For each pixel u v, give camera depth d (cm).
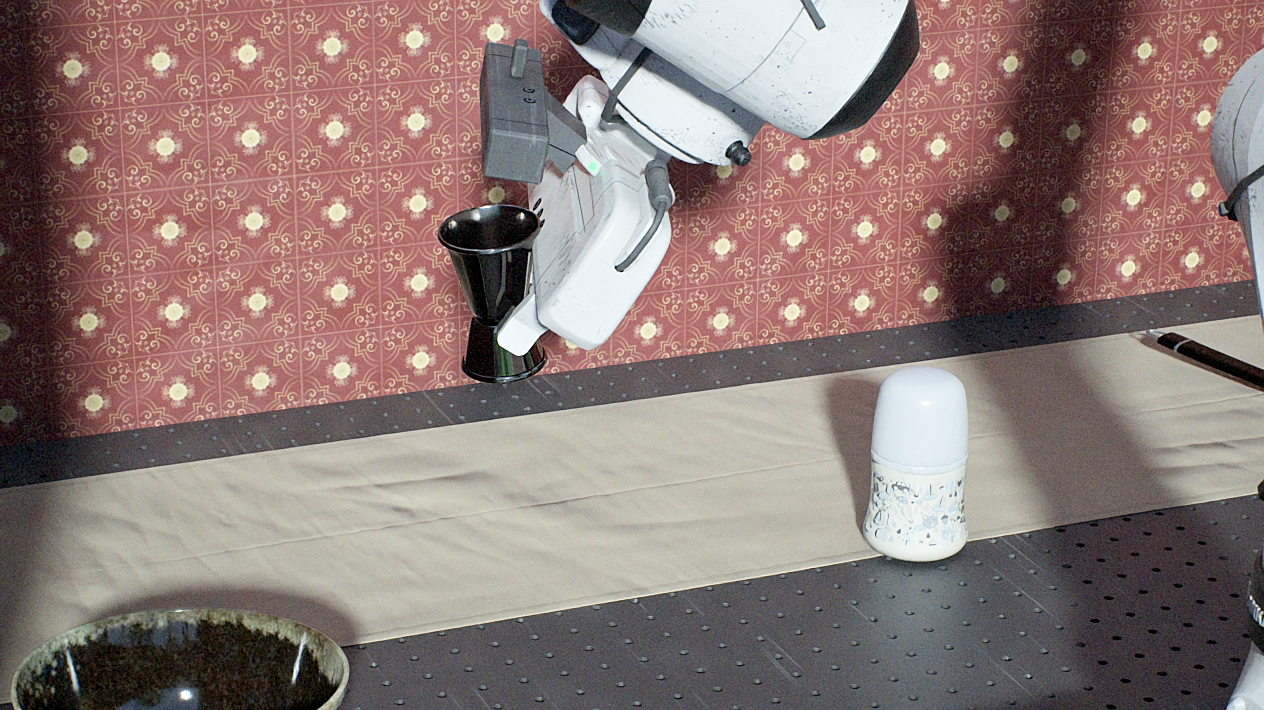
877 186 215.9
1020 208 221.6
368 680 162.5
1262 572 133.2
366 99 197.5
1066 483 191.0
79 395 196.6
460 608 171.5
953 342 217.6
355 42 195.8
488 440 197.4
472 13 198.4
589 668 164.2
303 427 199.6
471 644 167.0
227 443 196.6
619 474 191.8
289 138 196.3
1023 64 217.3
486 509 185.6
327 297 201.4
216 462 193.1
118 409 198.1
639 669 164.1
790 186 213.0
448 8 197.6
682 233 210.7
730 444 197.1
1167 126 224.4
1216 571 177.9
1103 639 168.5
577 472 192.0
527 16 200.1
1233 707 133.0
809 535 182.4
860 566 178.1
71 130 190.1
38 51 187.4
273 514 184.8
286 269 199.4
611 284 137.7
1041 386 208.5
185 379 199.3
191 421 200.5
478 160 202.3
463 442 197.0
